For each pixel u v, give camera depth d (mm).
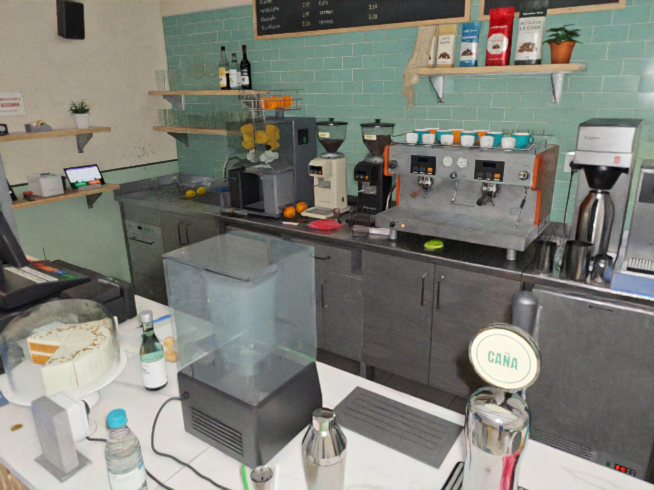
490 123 2690
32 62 3210
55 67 3333
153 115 4023
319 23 3111
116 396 1297
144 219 3744
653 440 1992
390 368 2722
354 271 2734
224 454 1086
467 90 2713
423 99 2872
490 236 2221
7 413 1236
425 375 2599
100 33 3549
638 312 1897
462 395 2500
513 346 604
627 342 1948
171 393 1306
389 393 1291
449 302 2400
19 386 1176
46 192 3209
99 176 3570
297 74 3334
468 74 2487
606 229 2126
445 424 1160
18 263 1579
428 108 2869
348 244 2645
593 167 2173
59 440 1006
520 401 635
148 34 3866
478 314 2328
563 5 2333
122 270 4023
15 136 2983
